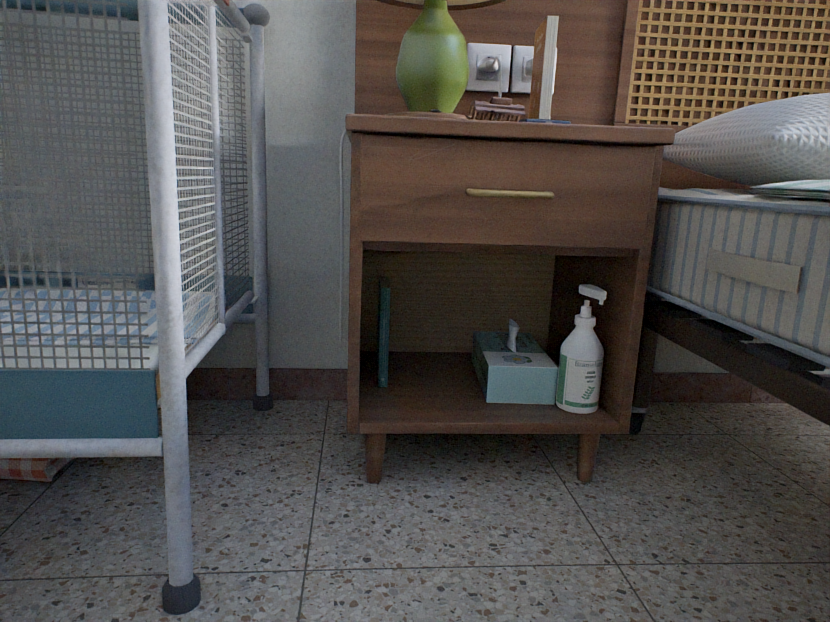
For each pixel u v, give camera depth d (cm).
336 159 120.9
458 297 126.3
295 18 114.7
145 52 55.5
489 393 100.4
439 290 125.6
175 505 65.2
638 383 114.2
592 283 106.0
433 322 127.0
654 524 88.6
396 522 86.2
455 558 78.7
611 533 85.8
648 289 97.8
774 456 112.8
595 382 96.5
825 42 121.9
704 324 82.5
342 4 114.9
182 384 63.1
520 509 90.9
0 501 88.3
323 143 120.0
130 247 121.2
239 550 78.7
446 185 84.1
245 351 127.8
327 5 114.7
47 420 63.1
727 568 79.3
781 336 68.7
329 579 73.8
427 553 79.5
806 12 120.6
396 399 100.6
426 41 90.8
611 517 89.9
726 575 77.9
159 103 56.5
